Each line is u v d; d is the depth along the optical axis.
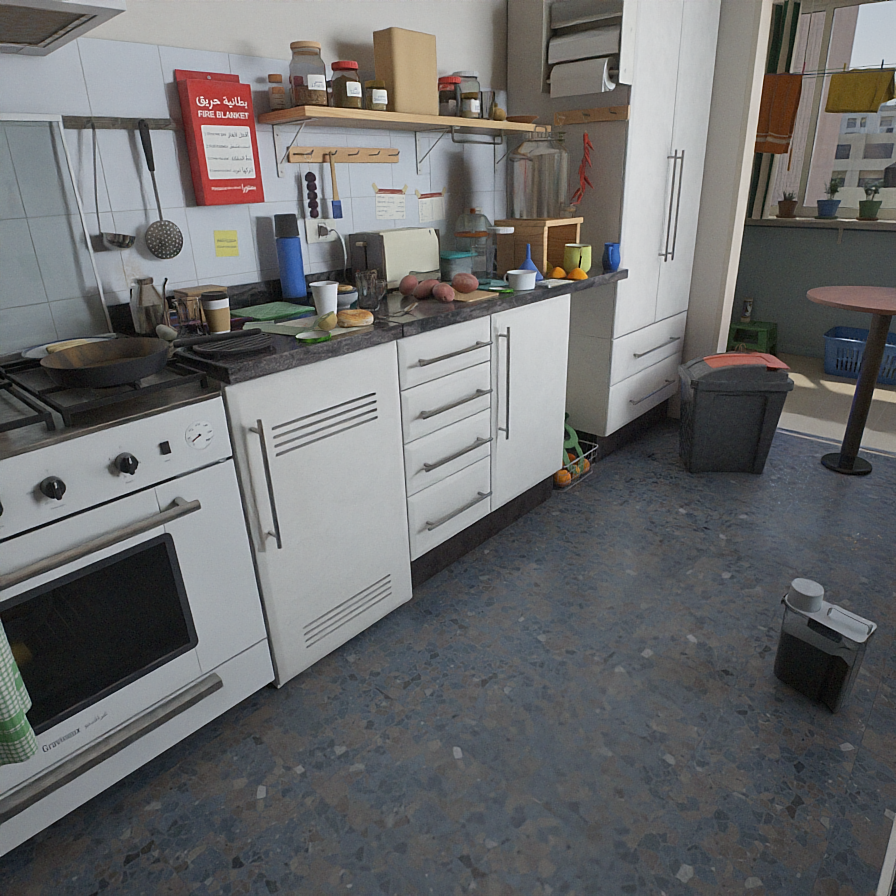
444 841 1.221
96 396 1.231
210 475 1.283
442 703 1.559
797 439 3.045
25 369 1.332
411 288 1.923
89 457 1.094
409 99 1.908
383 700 1.573
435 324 1.663
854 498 2.471
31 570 1.005
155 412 1.160
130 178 1.558
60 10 1.026
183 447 1.228
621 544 2.217
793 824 1.222
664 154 2.502
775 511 2.397
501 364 1.971
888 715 1.463
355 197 2.104
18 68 1.321
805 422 3.252
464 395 1.868
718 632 1.768
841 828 1.207
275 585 1.494
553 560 2.137
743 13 2.541
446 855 1.194
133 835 1.240
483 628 1.820
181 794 1.330
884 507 2.396
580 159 2.419
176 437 1.211
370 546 1.719
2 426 1.009
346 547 1.648
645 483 2.653
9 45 1.232
